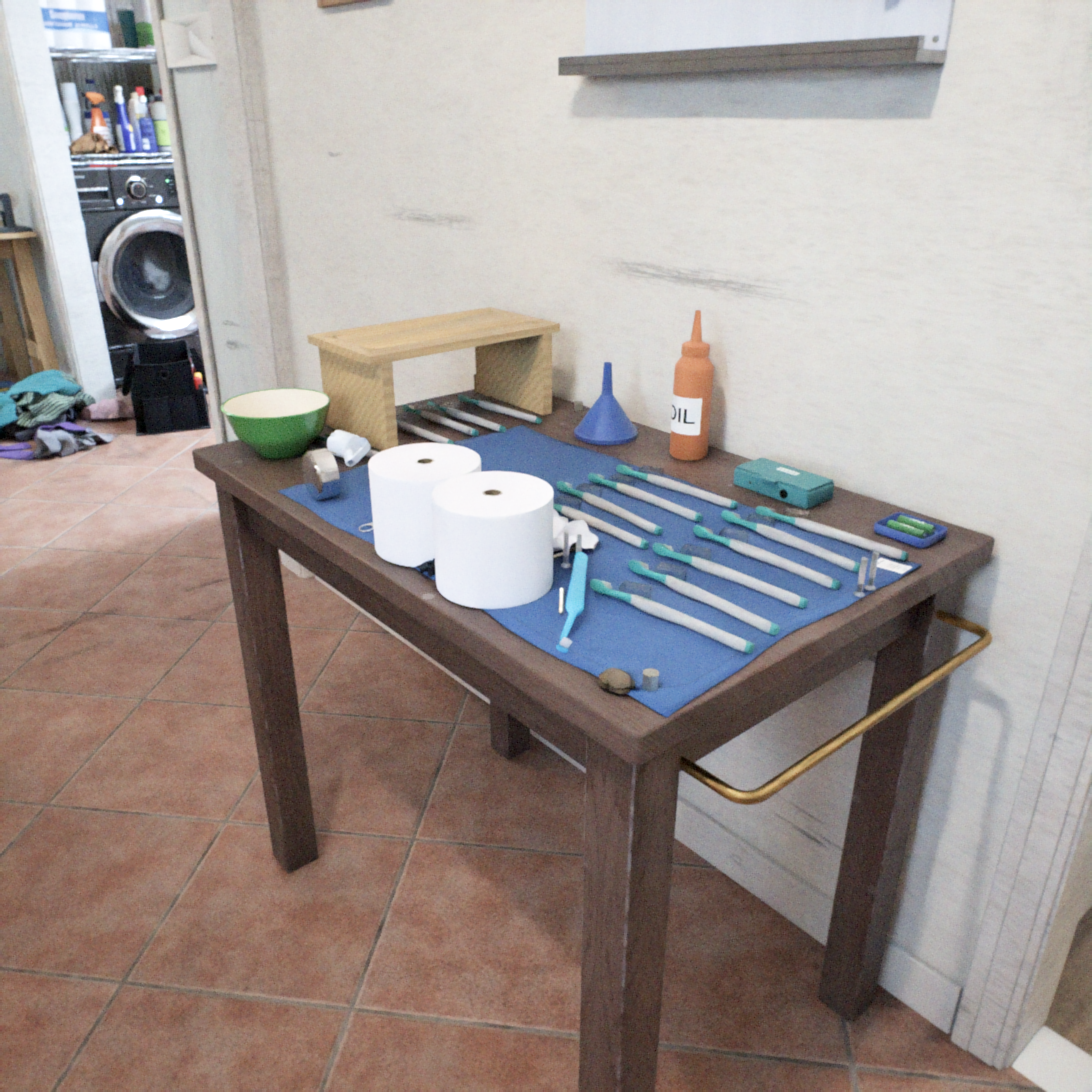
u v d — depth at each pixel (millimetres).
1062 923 1216
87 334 4008
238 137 2210
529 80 1479
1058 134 934
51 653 2289
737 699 807
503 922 1530
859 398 1185
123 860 1656
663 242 1360
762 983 1423
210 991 1410
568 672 812
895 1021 1364
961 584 1148
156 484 3328
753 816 1548
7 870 1634
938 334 1084
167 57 2442
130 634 2373
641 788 791
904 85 1036
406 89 1729
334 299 2152
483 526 876
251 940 1496
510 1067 1298
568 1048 1324
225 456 1321
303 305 2278
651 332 1427
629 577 977
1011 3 934
